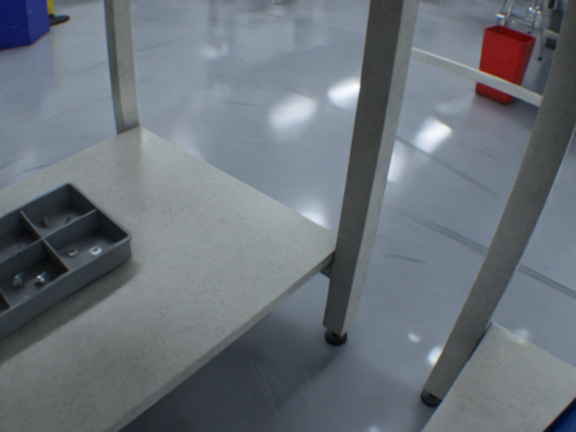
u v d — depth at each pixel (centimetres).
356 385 70.9
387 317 82.8
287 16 261.4
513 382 48.9
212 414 65.0
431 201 113.5
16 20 203.5
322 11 280.1
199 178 79.0
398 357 75.6
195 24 238.3
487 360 51.7
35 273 57.7
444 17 310.9
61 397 43.7
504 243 46.9
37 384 44.4
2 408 40.9
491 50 165.4
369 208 58.3
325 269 69.8
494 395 47.5
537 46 283.2
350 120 147.0
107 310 54.4
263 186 113.7
